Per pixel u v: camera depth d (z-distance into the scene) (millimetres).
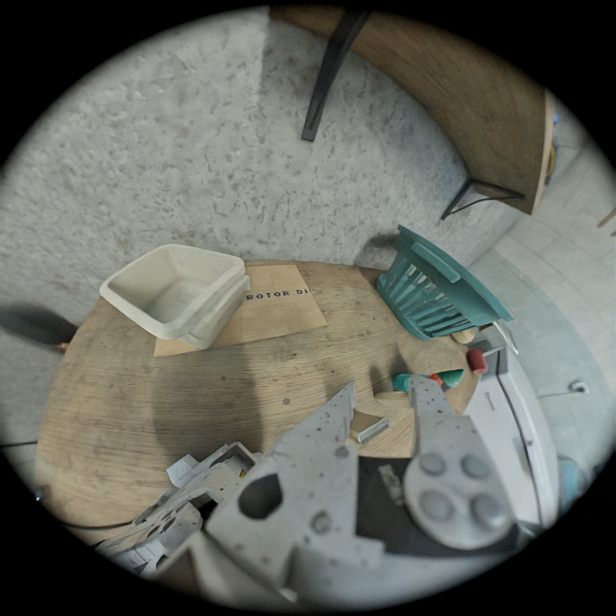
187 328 95
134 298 126
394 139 104
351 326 250
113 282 87
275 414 129
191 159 92
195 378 129
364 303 306
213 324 122
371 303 313
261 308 223
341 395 68
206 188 144
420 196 219
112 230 108
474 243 415
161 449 58
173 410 94
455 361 256
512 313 388
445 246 417
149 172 76
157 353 125
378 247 376
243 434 104
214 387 130
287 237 295
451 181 167
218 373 143
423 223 302
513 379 182
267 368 166
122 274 97
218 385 134
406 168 156
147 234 160
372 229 311
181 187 124
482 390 284
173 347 139
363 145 120
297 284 285
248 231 254
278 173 160
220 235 237
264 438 107
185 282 211
